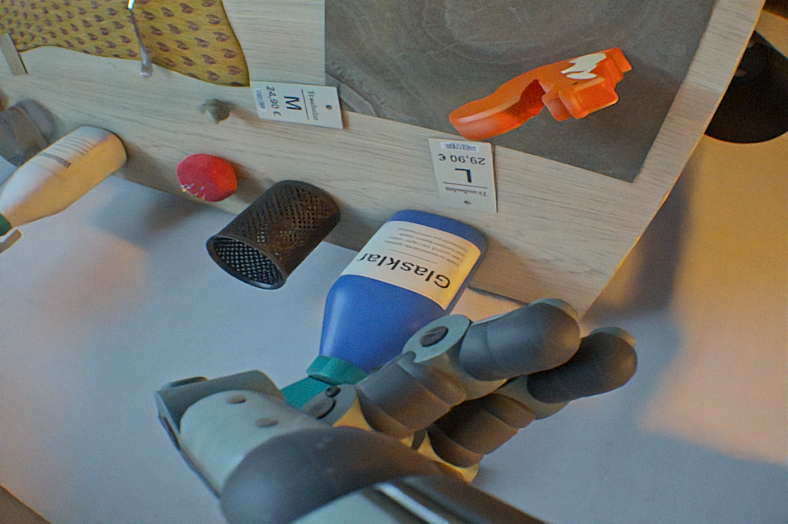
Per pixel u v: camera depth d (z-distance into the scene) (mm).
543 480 378
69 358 429
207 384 61
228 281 517
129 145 538
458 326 77
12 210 445
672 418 421
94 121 525
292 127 420
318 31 329
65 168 479
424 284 384
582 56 272
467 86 326
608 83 226
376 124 385
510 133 345
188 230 567
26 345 432
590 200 367
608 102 231
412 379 74
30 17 406
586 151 332
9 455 339
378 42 320
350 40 325
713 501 352
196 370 438
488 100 275
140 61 414
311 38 336
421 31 301
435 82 332
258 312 491
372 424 72
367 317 366
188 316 481
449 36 297
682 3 218
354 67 345
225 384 61
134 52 405
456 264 405
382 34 313
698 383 450
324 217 468
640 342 487
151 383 422
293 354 459
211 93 420
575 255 420
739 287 549
